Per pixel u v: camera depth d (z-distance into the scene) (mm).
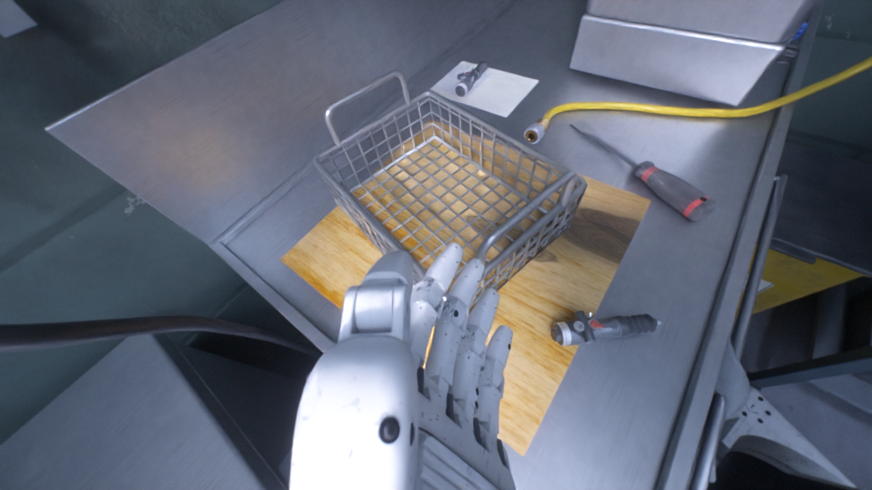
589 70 551
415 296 148
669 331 319
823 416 939
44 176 305
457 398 138
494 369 167
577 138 488
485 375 163
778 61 441
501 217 415
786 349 1046
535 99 554
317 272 406
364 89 382
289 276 411
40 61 272
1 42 253
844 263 659
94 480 286
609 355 313
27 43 262
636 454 268
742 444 539
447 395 128
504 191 443
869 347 705
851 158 884
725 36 420
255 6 379
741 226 367
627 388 296
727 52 427
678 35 445
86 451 300
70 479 288
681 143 456
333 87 486
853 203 731
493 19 736
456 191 454
